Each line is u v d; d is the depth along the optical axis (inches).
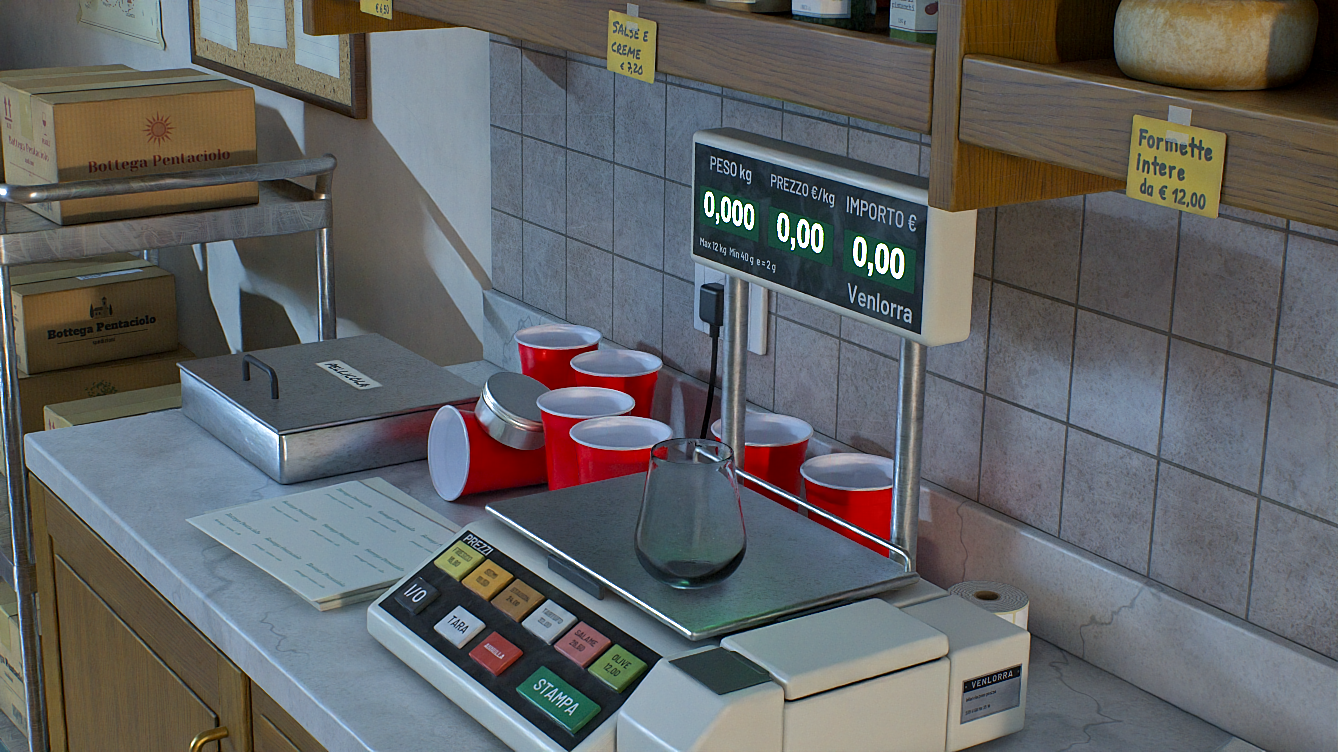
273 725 68.09
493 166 97.92
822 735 56.96
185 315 138.60
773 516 67.88
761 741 55.72
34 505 88.98
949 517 72.15
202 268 134.48
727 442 71.63
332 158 105.52
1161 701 64.60
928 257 60.22
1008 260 68.43
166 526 78.00
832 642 58.23
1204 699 63.08
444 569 66.87
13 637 123.55
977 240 69.59
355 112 109.07
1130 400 64.62
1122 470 65.38
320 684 64.84
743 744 55.38
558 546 64.98
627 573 62.88
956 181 55.86
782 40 61.37
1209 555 62.77
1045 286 67.11
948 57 55.23
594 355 85.35
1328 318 57.64
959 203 56.12
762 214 66.91
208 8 125.02
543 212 94.49
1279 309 59.07
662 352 87.59
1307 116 45.61
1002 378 69.55
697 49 65.21
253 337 128.58
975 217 60.54
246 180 102.71
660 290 86.99
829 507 70.25
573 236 92.50
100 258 125.78
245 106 108.80
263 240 124.78
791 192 65.39
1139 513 65.02
